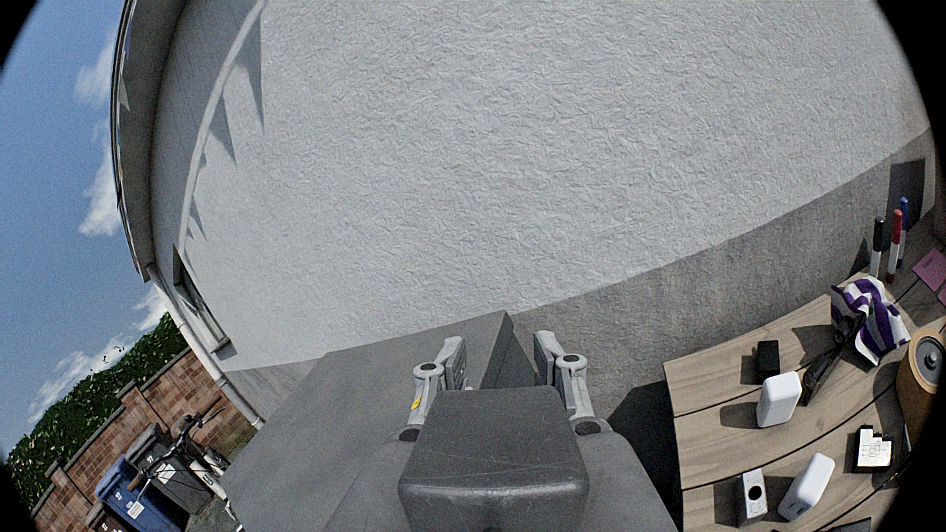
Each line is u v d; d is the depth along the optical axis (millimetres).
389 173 422
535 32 258
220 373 2321
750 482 111
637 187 302
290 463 258
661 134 259
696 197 272
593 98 274
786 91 139
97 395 1265
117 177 801
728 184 243
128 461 936
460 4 265
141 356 2104
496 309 468
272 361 1070
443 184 399
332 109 401
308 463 246
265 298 792
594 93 271
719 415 222
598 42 237
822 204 163
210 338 1831
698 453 204
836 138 108
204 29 395
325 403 362
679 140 252
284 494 207
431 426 52
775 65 132
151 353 2268
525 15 250
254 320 934
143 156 820
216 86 471
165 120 656
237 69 425
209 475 610
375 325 610
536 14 245
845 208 132
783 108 154
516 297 443
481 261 436
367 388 344
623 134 280
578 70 264
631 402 456
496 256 422
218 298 1057
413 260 484
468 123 345
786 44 103
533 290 426
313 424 323
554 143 318
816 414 102
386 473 60
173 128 645
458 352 158
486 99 321
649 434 479
